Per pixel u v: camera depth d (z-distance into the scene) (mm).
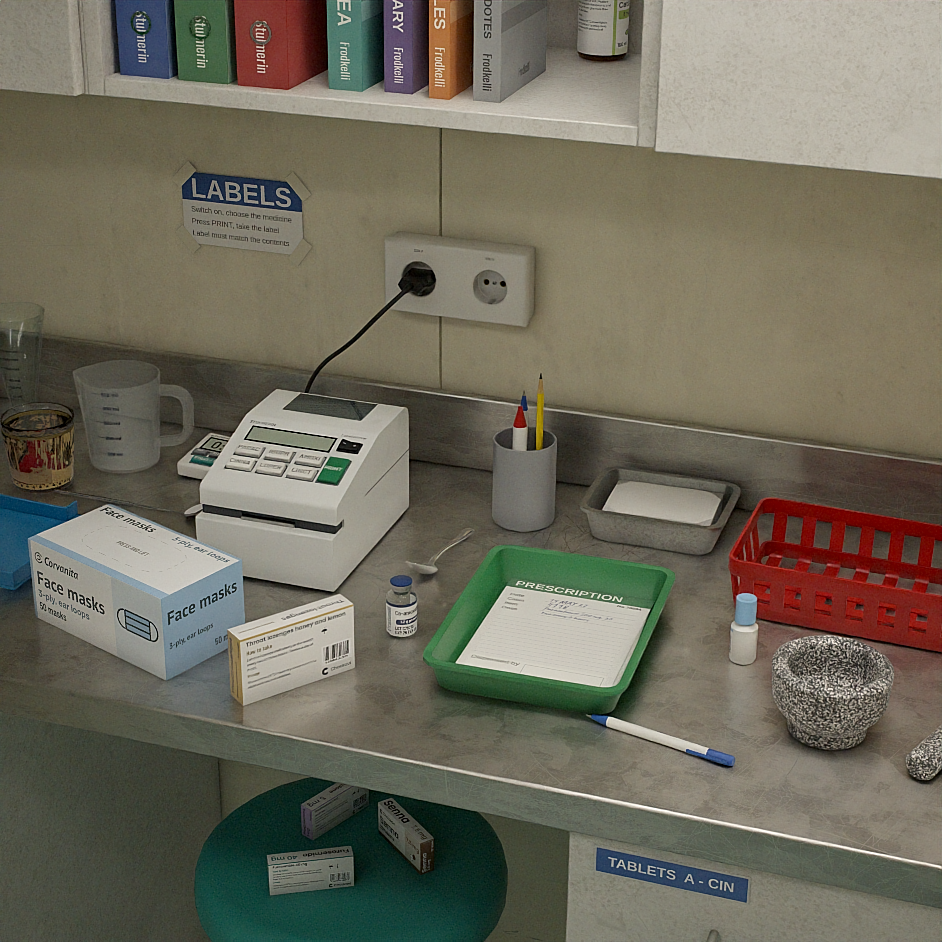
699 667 1735
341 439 1910
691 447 2031
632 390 2047
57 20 1739
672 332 2004
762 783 1562
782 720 1652
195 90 1742
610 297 2012
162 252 2176
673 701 1680
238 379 2190
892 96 1513
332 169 2061
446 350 2103
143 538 1776
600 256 1997
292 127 2057
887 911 1504
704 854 1527
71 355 2256
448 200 2030
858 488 1986
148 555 1744
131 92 1765
